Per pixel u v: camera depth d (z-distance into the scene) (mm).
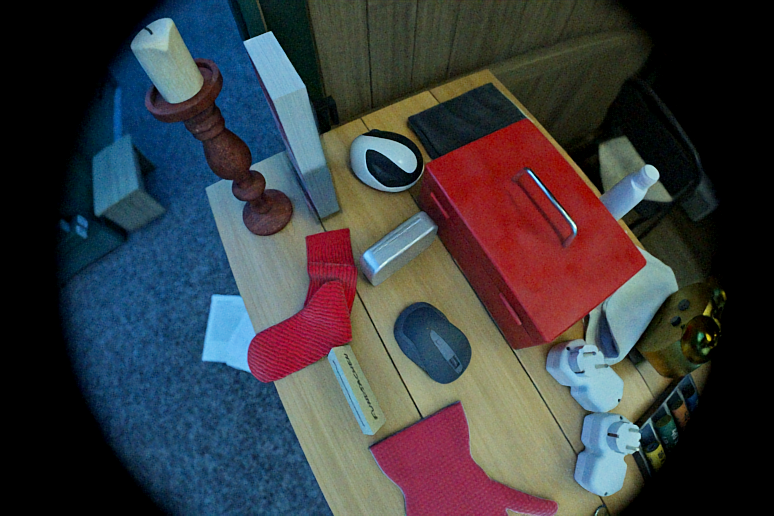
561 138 1354
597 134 1523
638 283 389
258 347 373
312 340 373
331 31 436
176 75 211
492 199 356
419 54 560
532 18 611
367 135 425
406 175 431
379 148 411
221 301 1299
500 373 370
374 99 602
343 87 540
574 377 329
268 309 395
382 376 367
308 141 305
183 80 218
